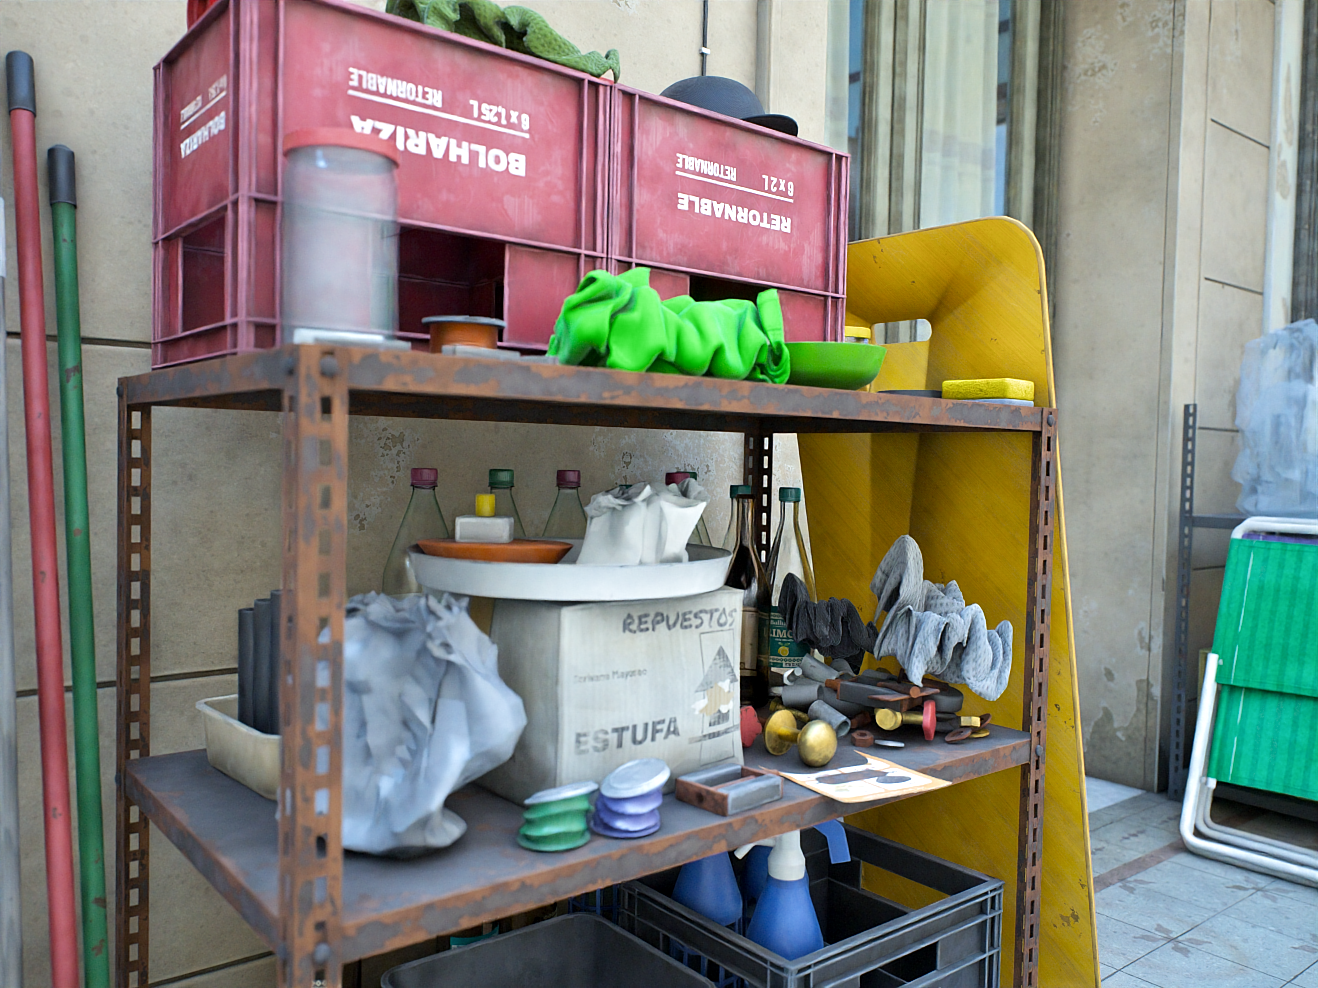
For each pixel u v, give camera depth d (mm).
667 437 1783
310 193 993
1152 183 2885
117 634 1184
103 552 1248
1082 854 1498
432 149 1069
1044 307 1365
